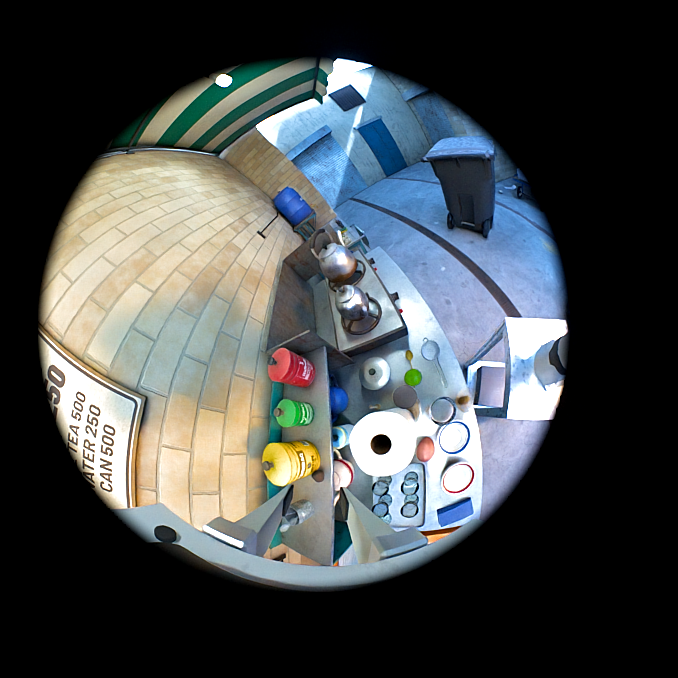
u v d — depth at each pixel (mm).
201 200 531
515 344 160
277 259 952
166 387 237
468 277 841
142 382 191
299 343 440
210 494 165
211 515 122
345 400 480
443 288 1043
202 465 205
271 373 371
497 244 549
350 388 546
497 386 331
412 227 1614
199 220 491
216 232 566
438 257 1171
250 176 1266
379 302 541
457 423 208
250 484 255
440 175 607
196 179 528
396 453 157
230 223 680
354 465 361
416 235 1512
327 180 3587
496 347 499
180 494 115
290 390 457
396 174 2778
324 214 1790
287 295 761
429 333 414
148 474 93
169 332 293
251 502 216
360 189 3743
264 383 488
